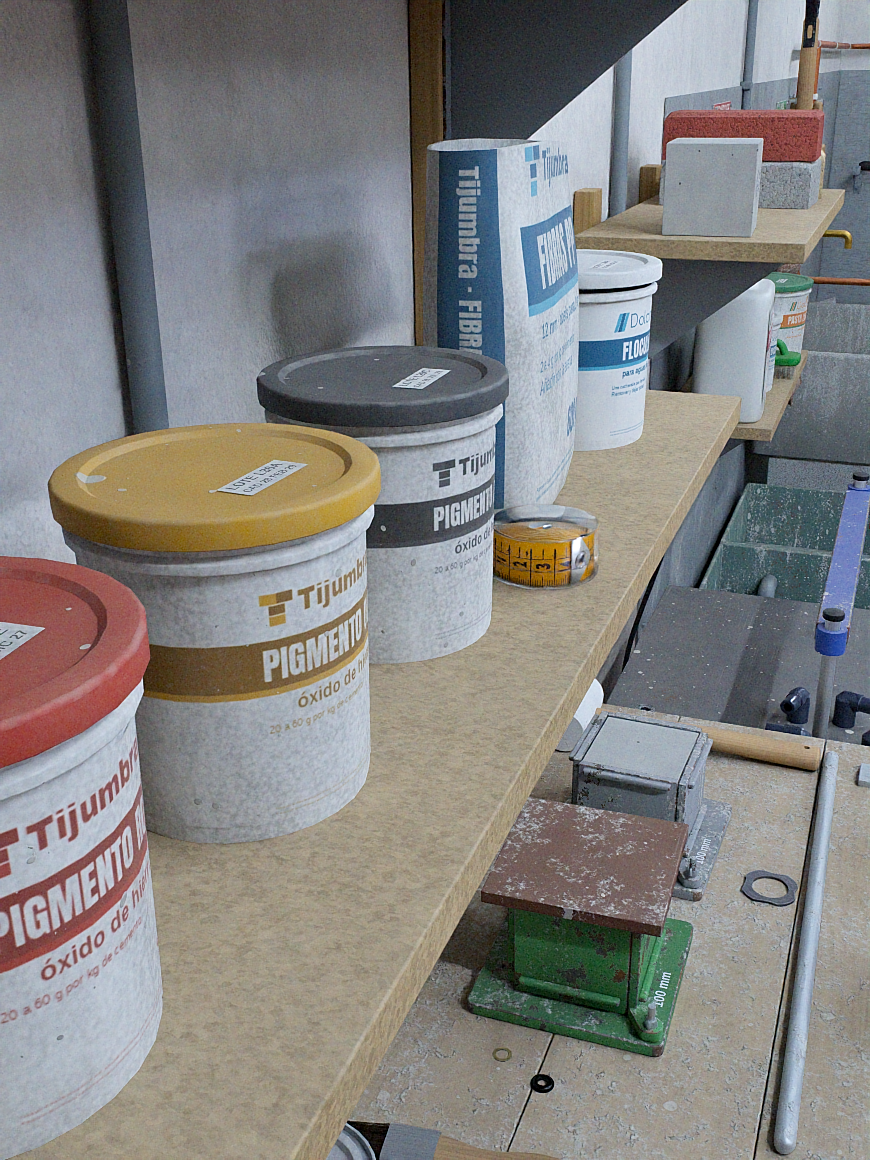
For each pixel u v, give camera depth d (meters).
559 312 0.794
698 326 2.120
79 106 0.619
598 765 1.228
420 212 1.034
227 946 0.438
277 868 0.480
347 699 0.503
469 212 0.711
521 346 0.745
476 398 0.599
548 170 0.765
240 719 0.474
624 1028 1.034
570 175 1.485
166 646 0.462
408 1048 1.032
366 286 0.971
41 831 0.325
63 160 0.612
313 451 0.517
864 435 3.410
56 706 0.312
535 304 0.746
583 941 1.032
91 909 0.347
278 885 0.470
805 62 2.860
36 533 0.629
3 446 0.597
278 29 0.793
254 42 0.768
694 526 2.809
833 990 1.089
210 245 0.749
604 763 1.234
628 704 1.785
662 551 0.826
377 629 0.634
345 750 0.510
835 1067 1.006
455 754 0.557
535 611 0.700
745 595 2.140
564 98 0.979
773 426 2.140
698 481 0.943
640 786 1.213
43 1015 0.343
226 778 0.483
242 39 0.754
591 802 1.242
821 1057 1.017
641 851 1.074
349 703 0.505
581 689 0.640
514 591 0.727
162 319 0.711
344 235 0.922
